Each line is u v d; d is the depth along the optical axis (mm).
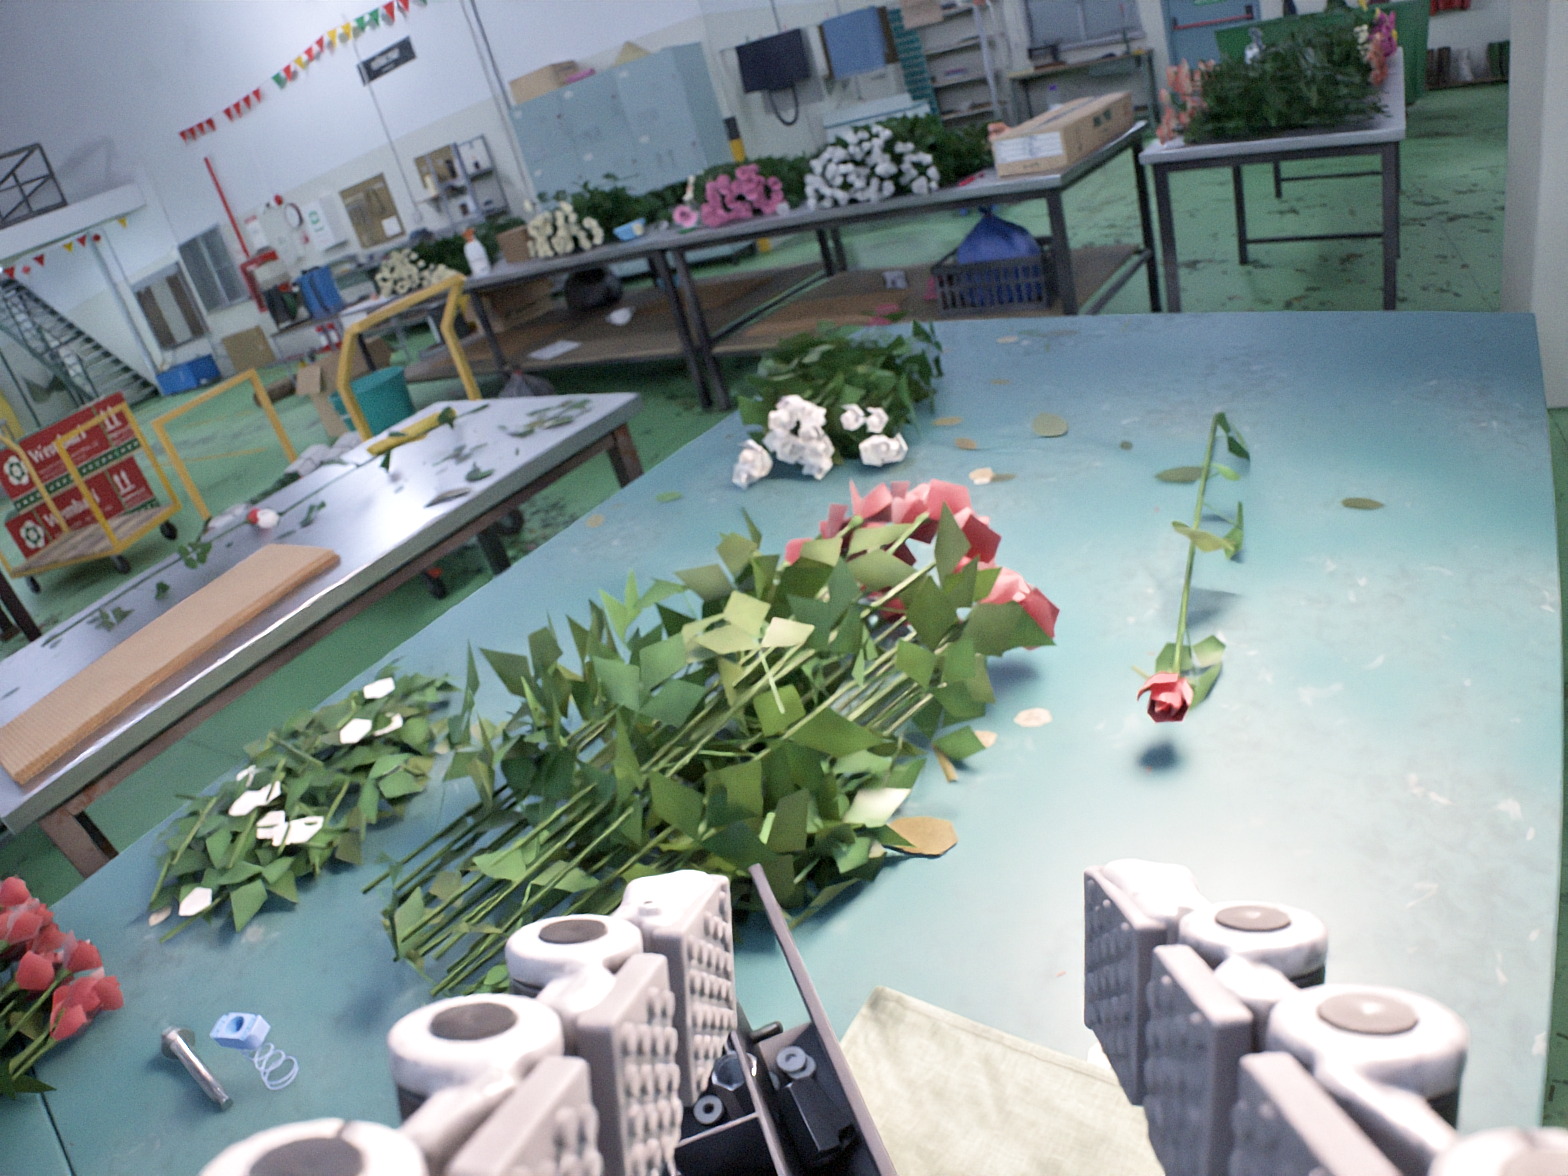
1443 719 542
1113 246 3650
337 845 772
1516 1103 339
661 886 114
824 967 536
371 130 8811
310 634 1297
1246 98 2439
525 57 7519
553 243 4254
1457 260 3353
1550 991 374
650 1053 85
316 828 737
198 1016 626
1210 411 1024
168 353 13291
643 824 589
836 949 545
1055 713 670
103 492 5734
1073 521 898
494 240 5739
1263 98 2624
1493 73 7043
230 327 12027
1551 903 410
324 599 1270
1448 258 3399
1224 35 6576
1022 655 740
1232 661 657
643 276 8216
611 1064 76
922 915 548
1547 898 414
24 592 5319
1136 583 779
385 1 7810
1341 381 998
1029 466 1029
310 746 844
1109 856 543
